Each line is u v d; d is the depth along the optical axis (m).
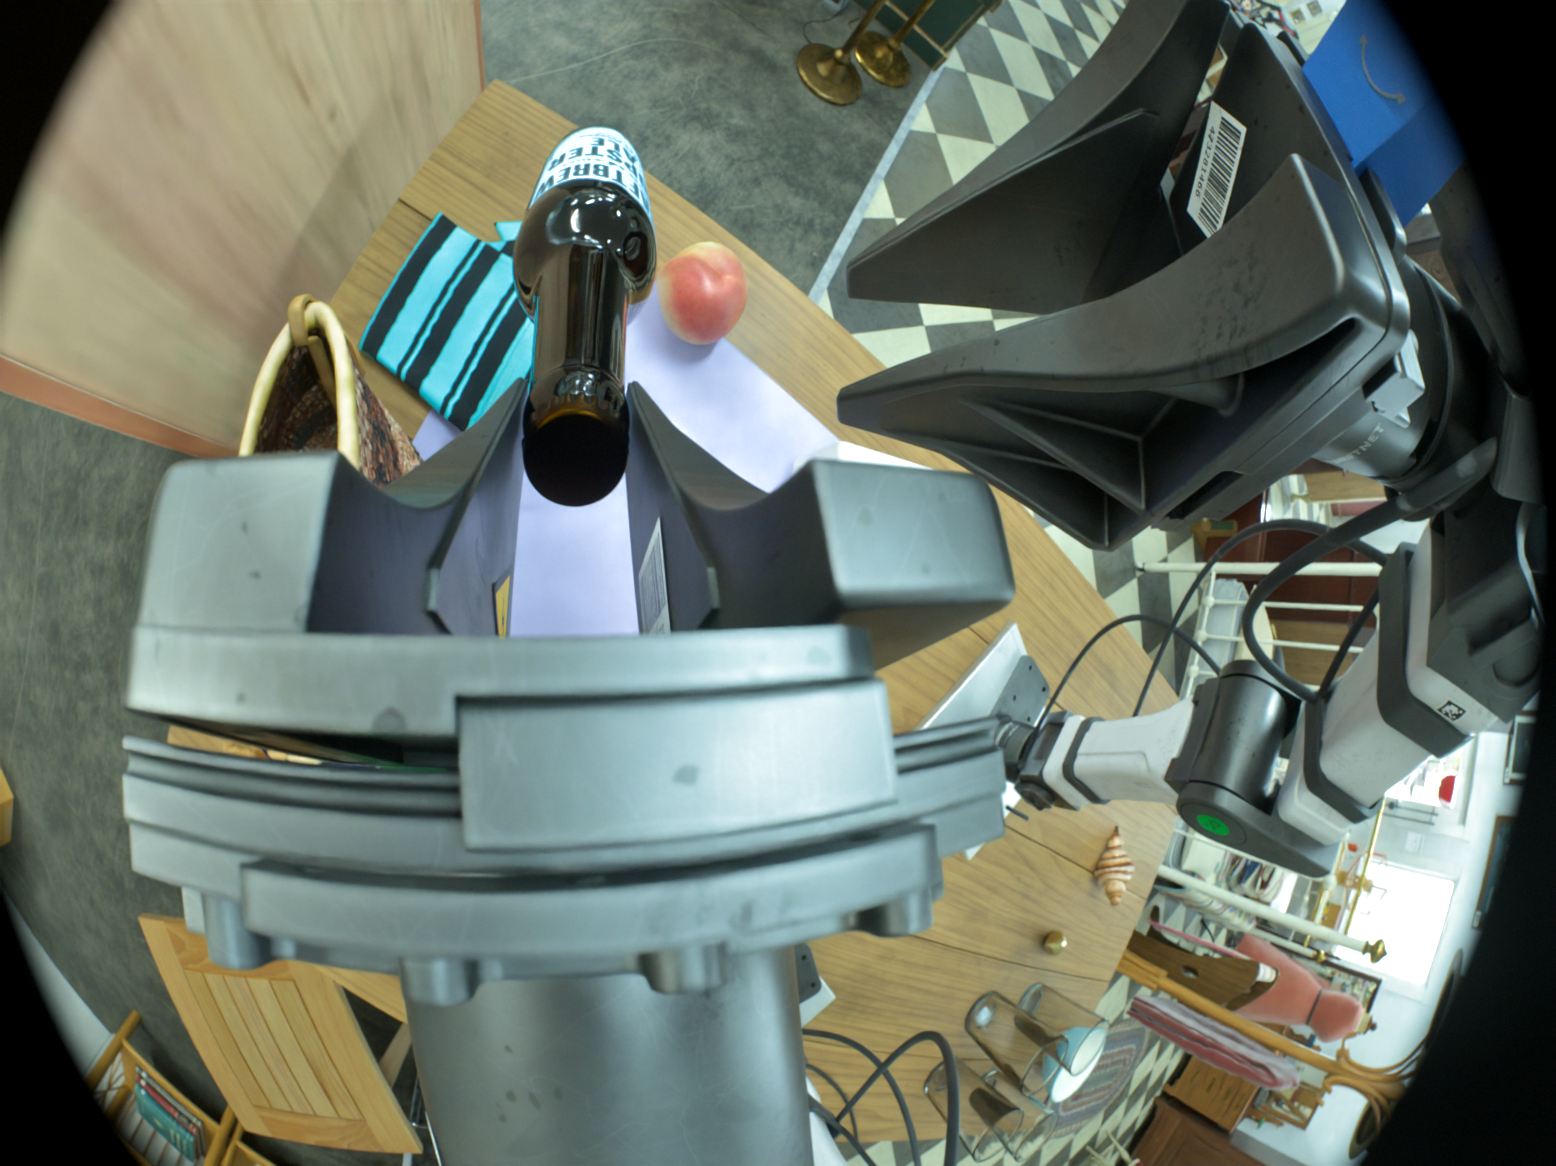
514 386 0.124
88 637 0.699
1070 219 0.107
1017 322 1.651
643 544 0.120
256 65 0.233
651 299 0.498
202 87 0.183
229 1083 0.482
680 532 0.083
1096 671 0.713
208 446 0.371
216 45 0.173
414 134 0.602
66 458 0.649
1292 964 1.563
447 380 0.427
